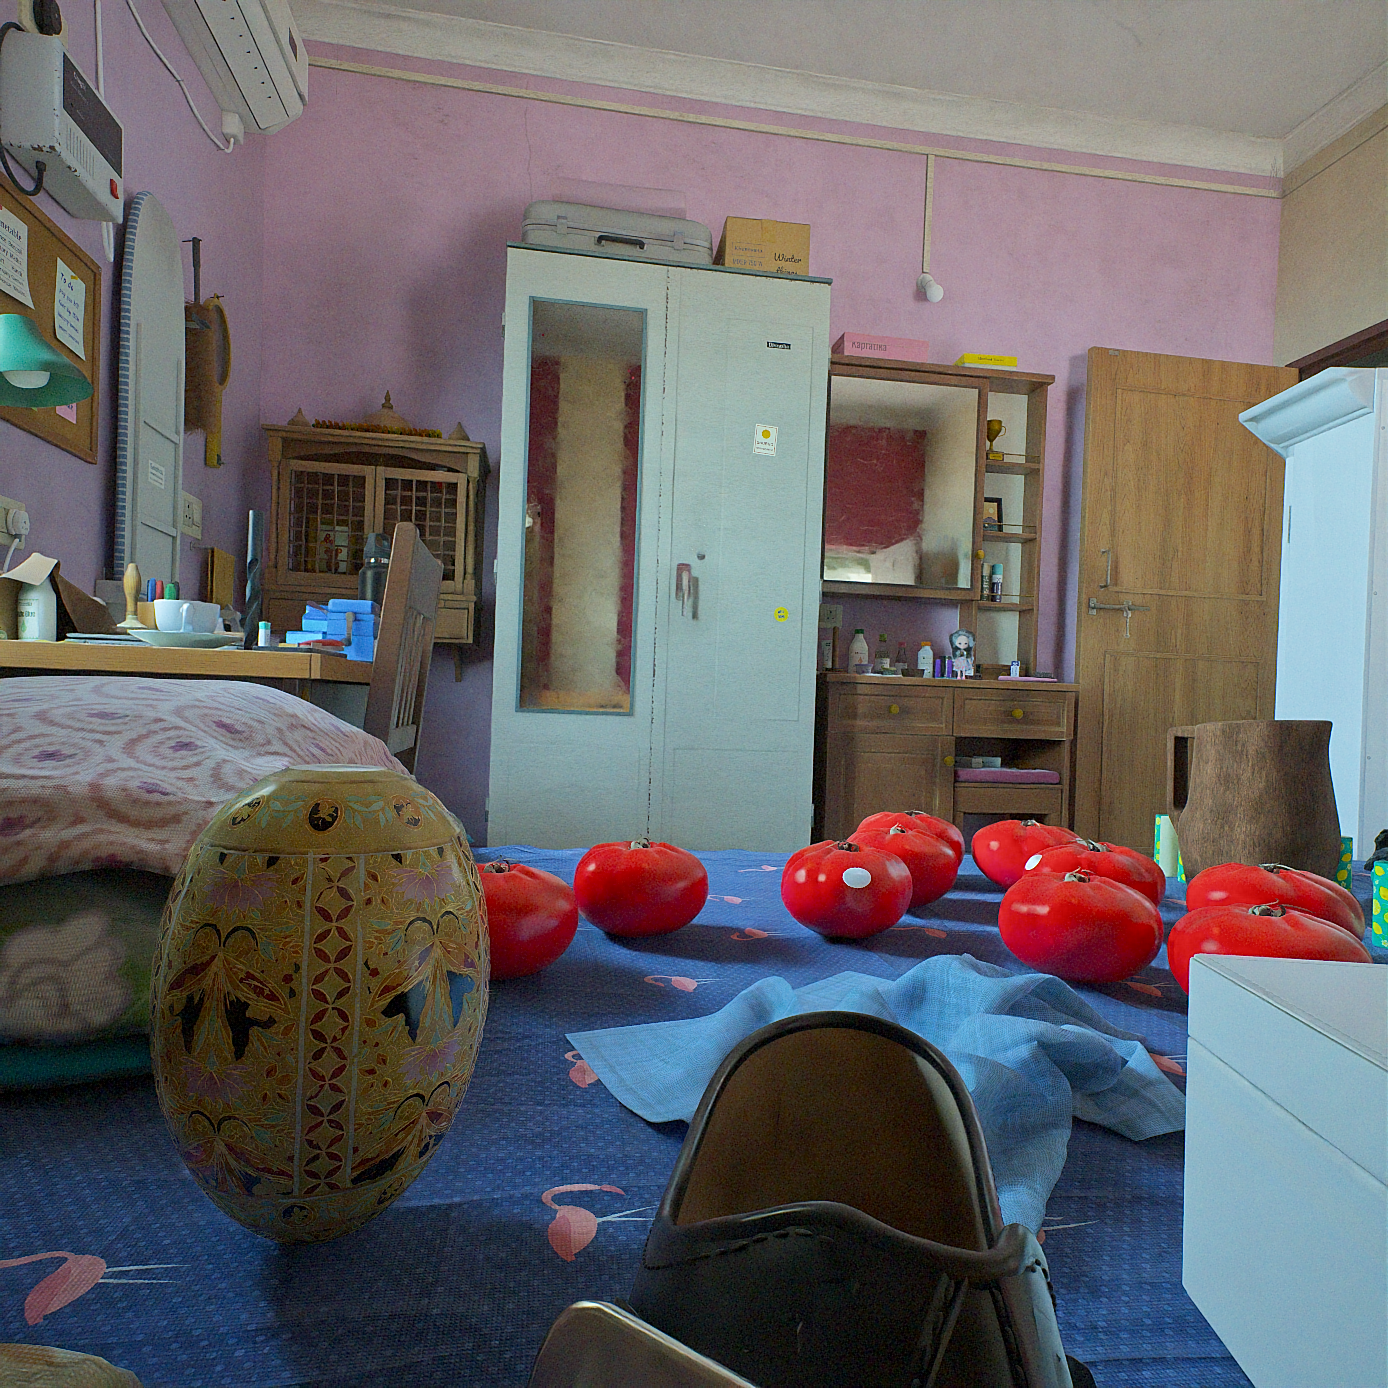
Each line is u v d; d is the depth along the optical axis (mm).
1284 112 3554
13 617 1328
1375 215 3376
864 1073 232
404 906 274
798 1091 233
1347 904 665
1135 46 3226
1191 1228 286
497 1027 497
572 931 571
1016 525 3495
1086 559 3502
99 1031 393
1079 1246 314
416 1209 321
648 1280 127
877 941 710
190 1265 287
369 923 267
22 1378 223
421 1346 255
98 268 2028
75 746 479
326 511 3210
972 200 3596
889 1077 228
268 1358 249
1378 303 3344
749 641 2879
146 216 2172
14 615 1330
